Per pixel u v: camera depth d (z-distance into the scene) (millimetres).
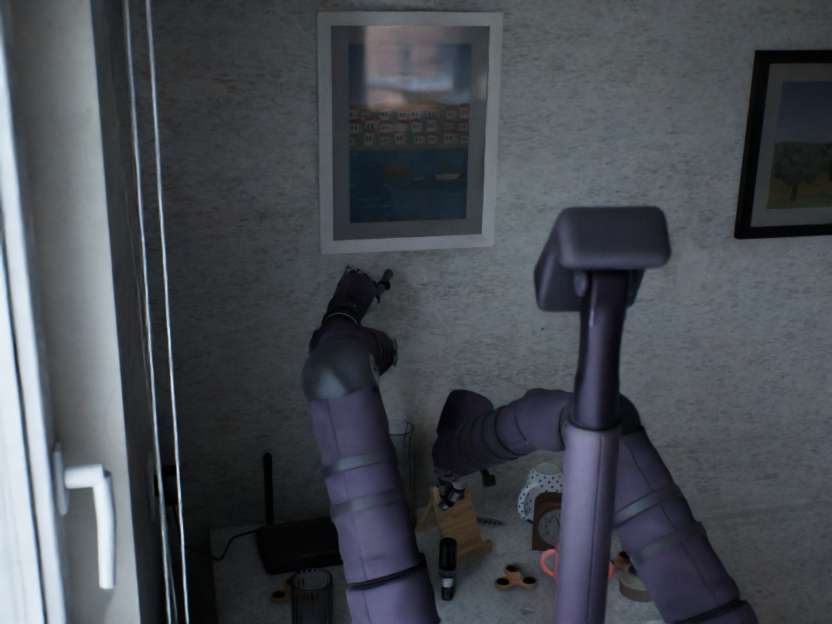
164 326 1964
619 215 934
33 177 1004
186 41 1814
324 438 1277
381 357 1518
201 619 2178
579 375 997
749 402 2327
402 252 2027
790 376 2331
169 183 1883
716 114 2090
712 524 2410
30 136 992
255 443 2081
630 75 2022
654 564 1211
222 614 1708
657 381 2254
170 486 1657
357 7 1863
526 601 1757
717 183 2139
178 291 1949
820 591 2552
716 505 2396
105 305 1059
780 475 2412
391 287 2045
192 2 1796
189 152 1874
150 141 1853
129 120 1815
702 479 2364
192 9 1800
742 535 2441
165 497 1661
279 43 1851
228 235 1938
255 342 2015
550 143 2028
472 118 1961
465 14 1891
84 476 1022
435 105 1937
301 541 1860
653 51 2018
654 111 2057
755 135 2102
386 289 1874
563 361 2185
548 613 1725
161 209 1052
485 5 1915
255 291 1983
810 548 2501
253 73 1857
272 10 1831
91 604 1160
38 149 997
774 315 2271
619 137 2057
